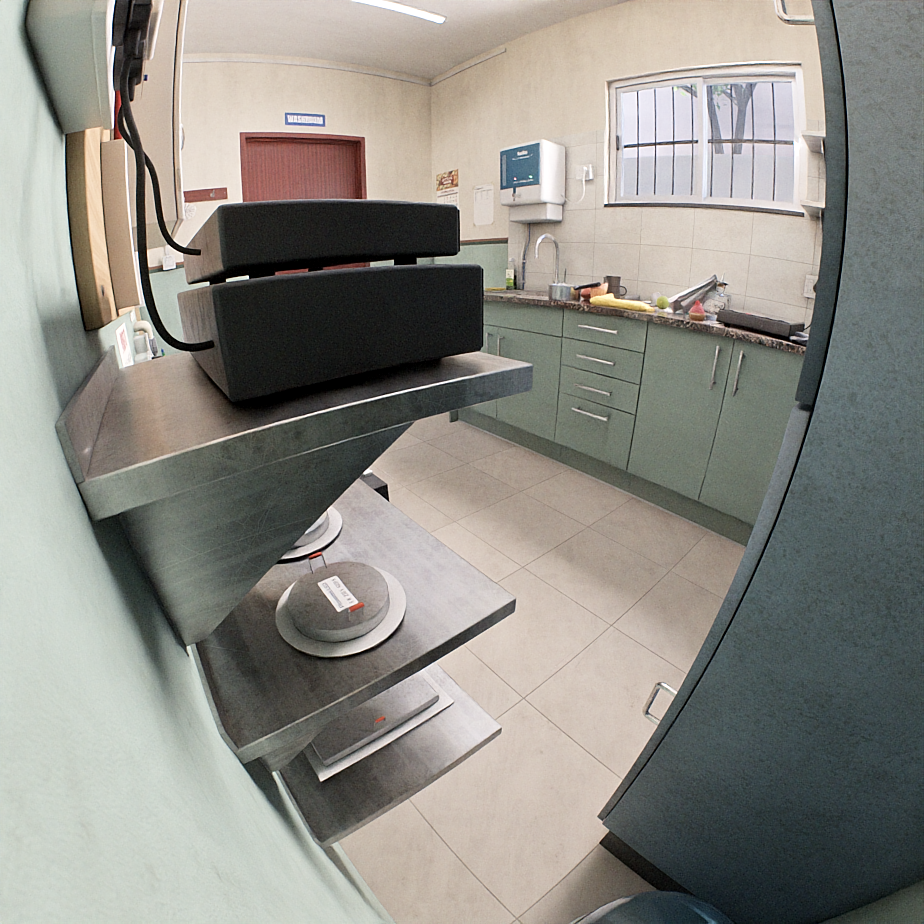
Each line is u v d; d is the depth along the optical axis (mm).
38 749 50
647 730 940
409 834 736
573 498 1995
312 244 229
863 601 259
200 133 1883
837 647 283
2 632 57
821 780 301
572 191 2149
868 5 89
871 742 254
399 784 477
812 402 266
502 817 771
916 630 219
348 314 248
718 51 1180
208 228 217
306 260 232
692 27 1188
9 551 73
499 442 2594
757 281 1583
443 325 294
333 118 2336
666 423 1671
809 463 278
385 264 3084
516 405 2353
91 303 245
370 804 450
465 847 710
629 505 1927
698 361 1472
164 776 111
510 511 1905
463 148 2638
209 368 273
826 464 267
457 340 307
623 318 1668
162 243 755
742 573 355
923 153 126
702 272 1777
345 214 233
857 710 268
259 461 212
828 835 289
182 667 246
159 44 368
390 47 2006
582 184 2081
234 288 199
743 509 1494
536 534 1745
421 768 499
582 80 1771
